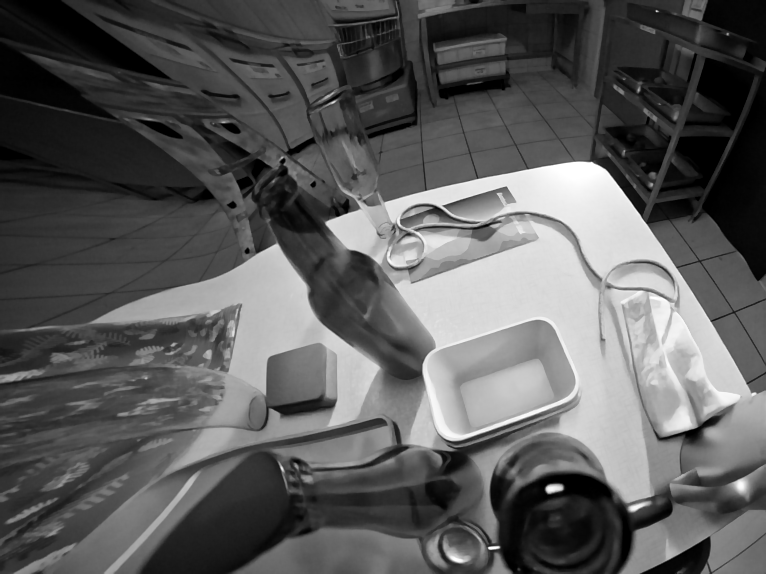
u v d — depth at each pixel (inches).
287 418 9.91
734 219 52.90
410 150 68.28
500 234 15.55
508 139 71.21
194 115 24.90
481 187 17.57
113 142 50.07
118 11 44.15
